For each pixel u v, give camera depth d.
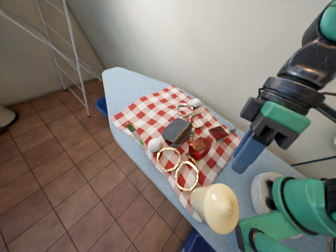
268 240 0.159
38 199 0.752
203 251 0.775
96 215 0.767
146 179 0.954
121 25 0.677
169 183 0.299
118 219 0.778
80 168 0.900
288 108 0.102
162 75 0.729
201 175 0.327
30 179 0.800
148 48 0.648
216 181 0.328
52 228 0.694
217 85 0.496
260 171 0.377
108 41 0.933
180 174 0.316
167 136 0.345
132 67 0.947
